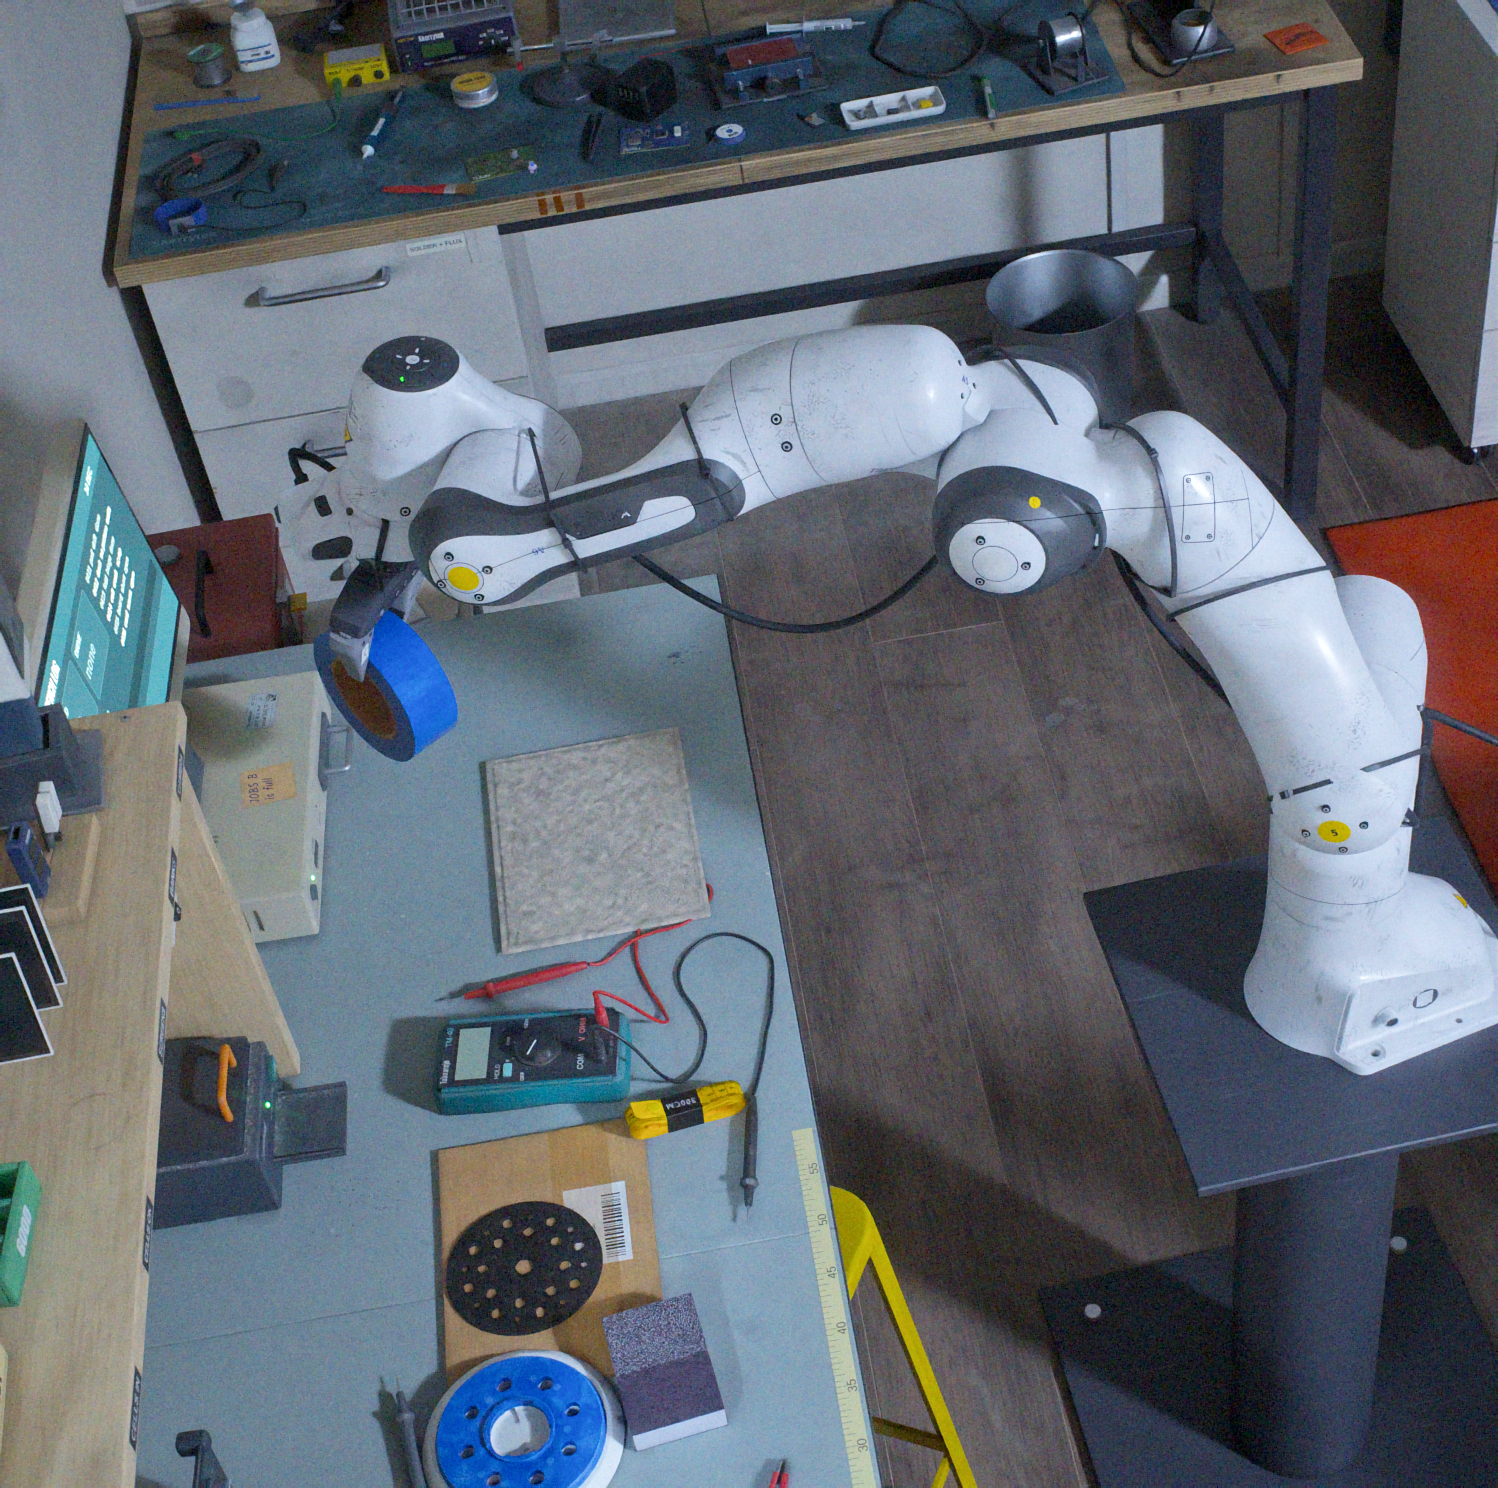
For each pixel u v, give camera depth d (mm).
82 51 3192
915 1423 2627
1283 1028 2037
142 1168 1477
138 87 3401
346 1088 2005
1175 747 3325
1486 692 3324
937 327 4050
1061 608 3559
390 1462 1786
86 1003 1581
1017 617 3555
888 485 3816
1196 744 3324
